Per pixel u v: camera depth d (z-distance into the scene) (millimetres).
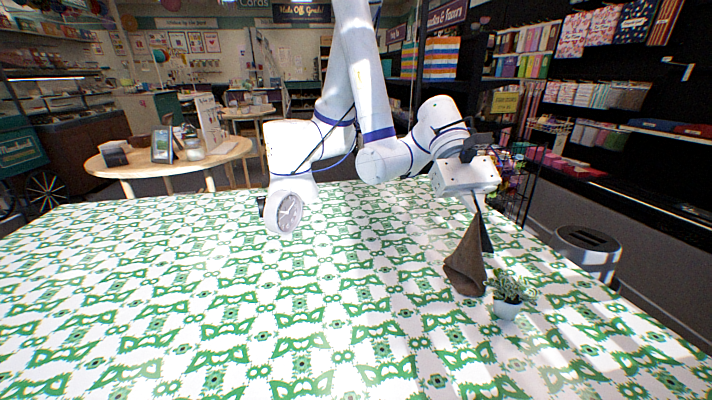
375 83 684
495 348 498
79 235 880
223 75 8683
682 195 2333
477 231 612
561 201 2703
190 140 1477
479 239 612
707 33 2149
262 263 732
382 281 661
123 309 599
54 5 6078
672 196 2395
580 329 529
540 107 3725
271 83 4965
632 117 2688
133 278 689
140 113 4620
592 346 497
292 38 8529
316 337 526
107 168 1417
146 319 573
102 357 498
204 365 480
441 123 683
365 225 899
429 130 705
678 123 2303
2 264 752
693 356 476
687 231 2027
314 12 7291
